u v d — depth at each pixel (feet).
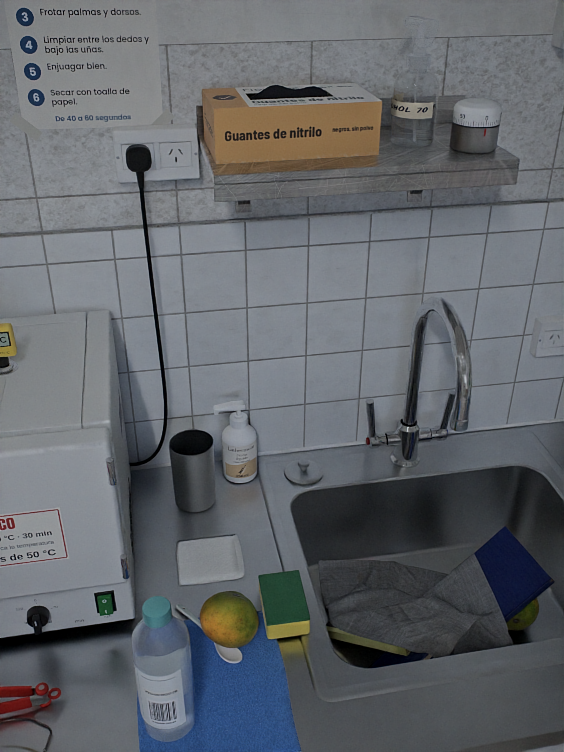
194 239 3.851
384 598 4.211
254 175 3.096
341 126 3.222
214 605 3.336
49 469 2.936
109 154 3.587
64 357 3.464
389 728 3.095
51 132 3.489
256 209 3.859
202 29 3.387
